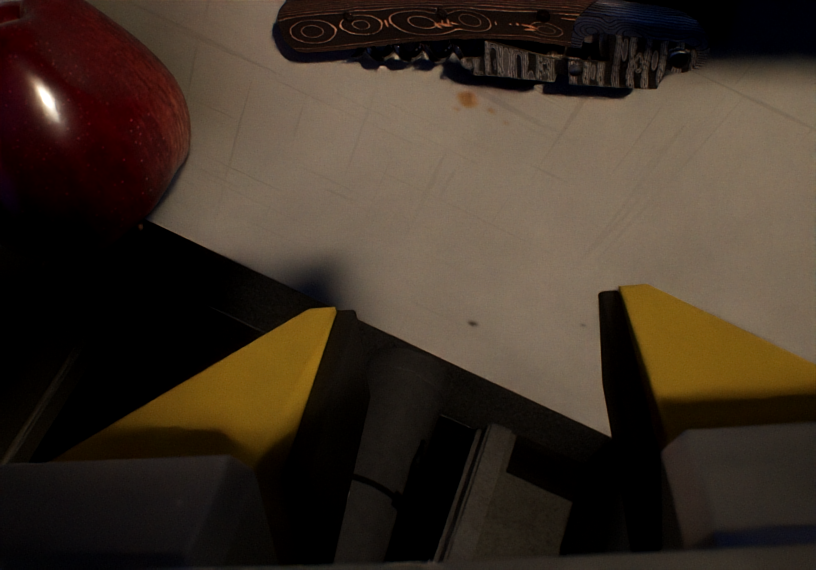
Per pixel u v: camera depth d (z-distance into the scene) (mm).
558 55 240
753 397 64
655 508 67
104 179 252
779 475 51
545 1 218
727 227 269
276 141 305
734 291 289
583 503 2084
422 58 258
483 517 2090
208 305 2240
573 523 2083
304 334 86
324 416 76
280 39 270
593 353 338
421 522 2831
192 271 2145
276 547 67
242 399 74
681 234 278
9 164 244
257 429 69
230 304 2203
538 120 262
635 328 79
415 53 248
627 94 245
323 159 304
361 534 1844
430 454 2461
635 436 68
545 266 309
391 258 333
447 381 2125
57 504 57
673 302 83
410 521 2853
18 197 248
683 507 51
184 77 296
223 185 333
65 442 3349
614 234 287
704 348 73
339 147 297
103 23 260
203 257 2084
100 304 1911
